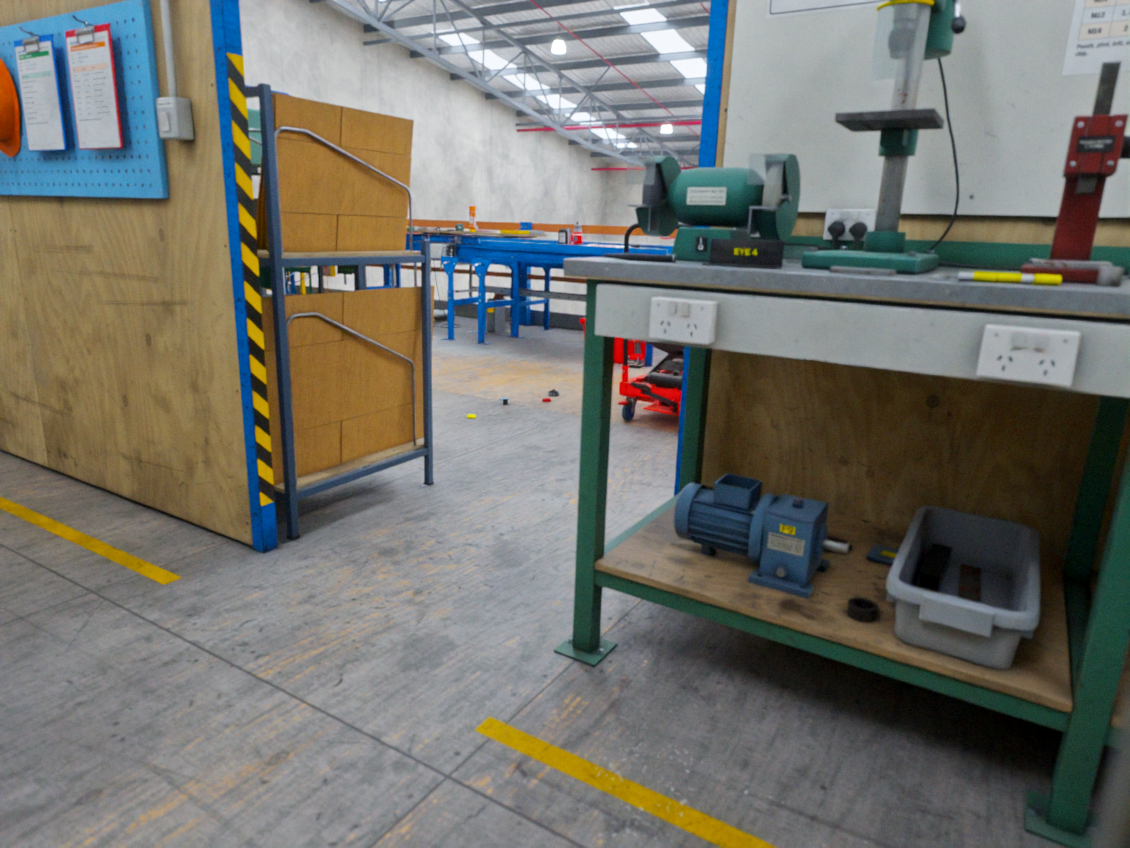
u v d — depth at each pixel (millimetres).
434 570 2114
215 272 2040
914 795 1328
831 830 1243
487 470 2984
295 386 2263
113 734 1412
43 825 1200
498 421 3729
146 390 2342
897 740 1470
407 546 2264
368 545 2261
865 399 1954
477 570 2123
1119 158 1189
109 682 1566
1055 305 1079
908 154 1507
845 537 1838
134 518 2402
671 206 1628
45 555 2127
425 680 1607
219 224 1990
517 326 6495
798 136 1896
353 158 2281
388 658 1683
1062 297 1073
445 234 6903
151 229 2157
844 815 1276
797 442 2072
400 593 1977
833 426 2012
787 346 1284
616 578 1638
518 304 6455
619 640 1789
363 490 2717
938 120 1375
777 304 1279
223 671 1616
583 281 6871
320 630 1788
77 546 2190
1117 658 1162
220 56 1856
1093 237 1304
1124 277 1499
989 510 1851
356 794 1284
